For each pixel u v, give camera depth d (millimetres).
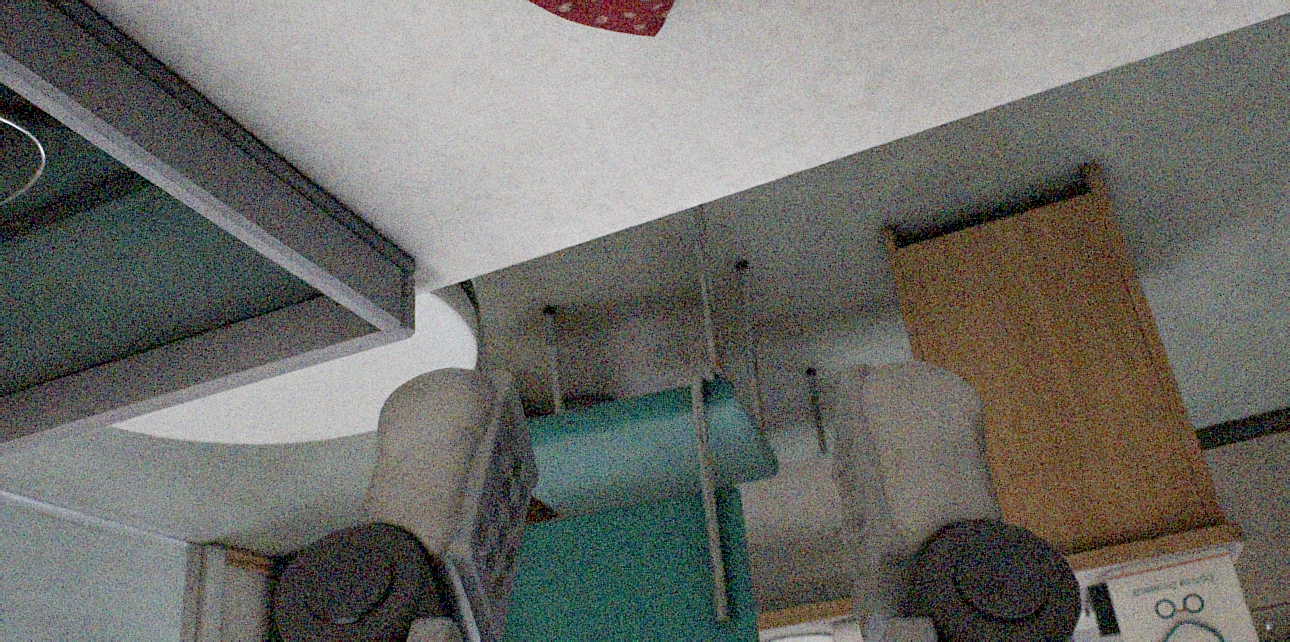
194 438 872
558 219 338
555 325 2169
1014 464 1773
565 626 1425
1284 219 2223
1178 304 2560
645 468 1773
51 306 337
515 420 105
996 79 299
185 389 355
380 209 321
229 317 358
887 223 2041
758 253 2086
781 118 303
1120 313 1804
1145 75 1710
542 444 1613
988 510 90
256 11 243
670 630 1379
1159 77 1720
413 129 289
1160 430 1705
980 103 309
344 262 308
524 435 108
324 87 269
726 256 2081
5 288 324
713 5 259
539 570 1482
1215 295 2538
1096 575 1682
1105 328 1804
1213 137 1902
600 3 246
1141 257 2306
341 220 315
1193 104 1800
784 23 268
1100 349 1793
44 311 340
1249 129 1891
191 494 2943
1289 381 3186
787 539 2120
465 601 95
